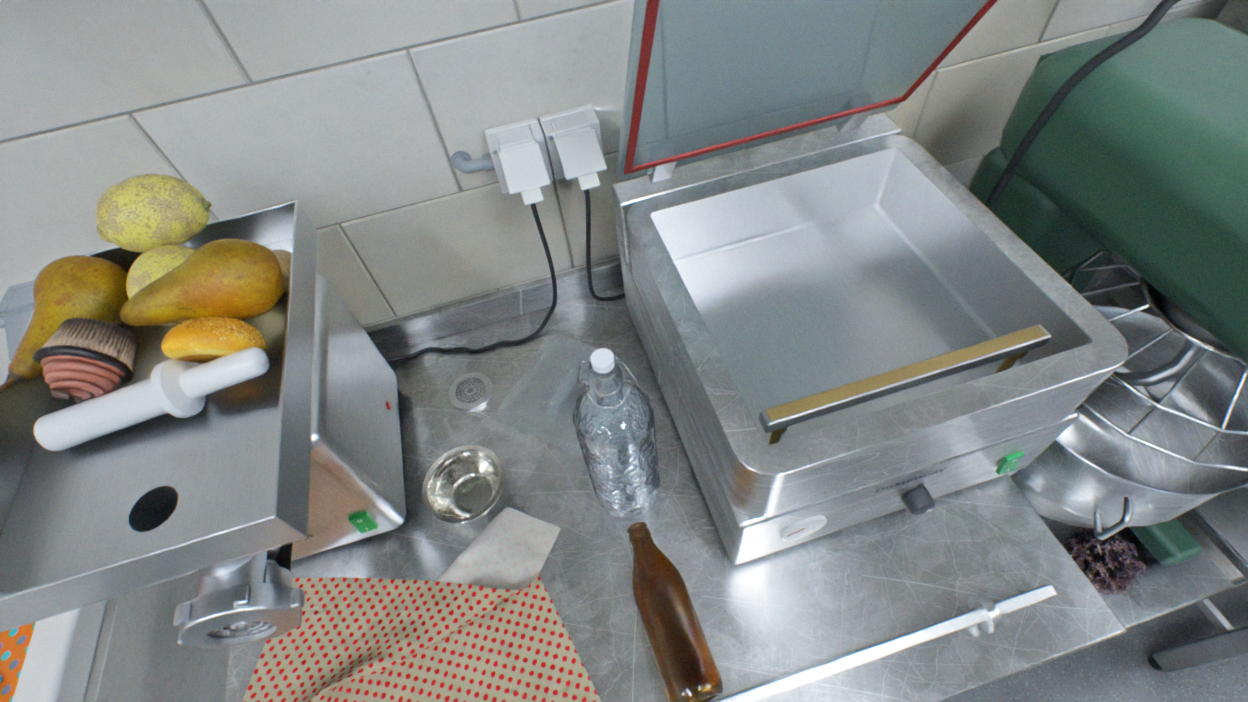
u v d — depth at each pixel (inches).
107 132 24.94
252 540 16.95
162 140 25.80
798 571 28.01
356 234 32.16
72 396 19.37
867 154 30.21
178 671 35.19
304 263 23.63
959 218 27.38
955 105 37.35
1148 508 32.26
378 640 27.66
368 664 26.35
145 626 33.77
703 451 26.55
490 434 34.10
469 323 38.55
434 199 32.04
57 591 16.09
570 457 32.74
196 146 26.38
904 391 26.11
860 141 30.86
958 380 26.18
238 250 20.19
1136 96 25.69
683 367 25.57
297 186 29.13
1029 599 25.46
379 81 26.47
